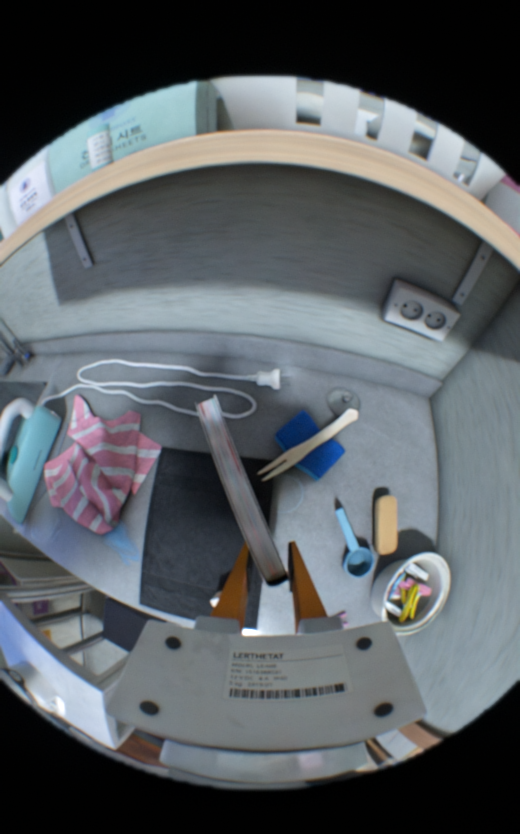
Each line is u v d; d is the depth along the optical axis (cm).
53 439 38.8
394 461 39.9
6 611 17.9
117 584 30.3
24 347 47.5
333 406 43.2
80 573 30.0
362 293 29.7
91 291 33.2
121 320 41.6
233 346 44.8
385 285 27.0
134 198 17.0
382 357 41.0
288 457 36.7
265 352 45.1
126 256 26.9
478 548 21.9
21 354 45.1
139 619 72.3
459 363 34.2
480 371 27.8
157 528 34.5
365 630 6.4
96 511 34.1
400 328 33.4
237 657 5.6
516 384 18.8
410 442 41.3
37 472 34.6
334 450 37.8
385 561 32.8
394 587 28.0
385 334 35.7
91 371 47.7
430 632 23.0
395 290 25.2
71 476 36.3
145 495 37.1
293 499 37.4
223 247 26.4
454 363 35.4
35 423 33.7
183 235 24.4
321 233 22.3
